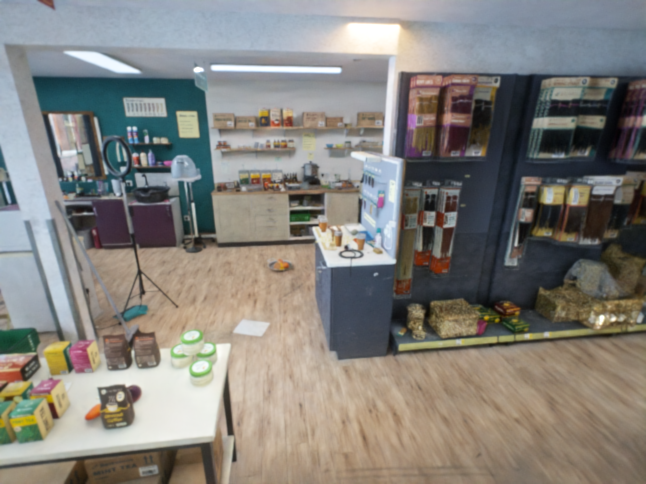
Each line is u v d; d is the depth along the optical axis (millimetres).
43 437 1118
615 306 2689
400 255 2605
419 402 2206
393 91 2352
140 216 4857
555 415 2105
